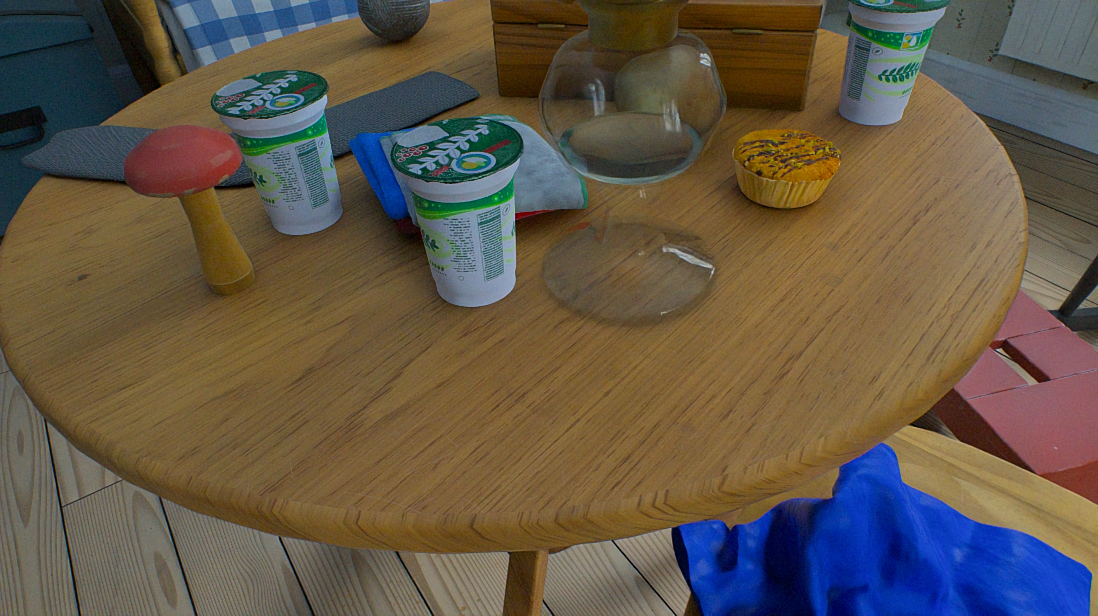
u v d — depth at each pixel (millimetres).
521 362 419
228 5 1742
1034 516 664
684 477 352
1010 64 2124
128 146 638
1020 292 1190
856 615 571
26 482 1319
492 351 428
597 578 1120
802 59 620
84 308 478
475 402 397
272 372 423
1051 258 1672
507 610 863
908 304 442
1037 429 975
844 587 602
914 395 388
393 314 458
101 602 1132
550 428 380
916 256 478
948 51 2257
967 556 631
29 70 1692
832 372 401
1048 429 974
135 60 2494
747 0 608
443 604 1100
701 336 429
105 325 464
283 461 372
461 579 1130
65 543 1217
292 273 497
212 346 443
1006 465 706
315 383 414
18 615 1123
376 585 1130
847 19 2139
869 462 615
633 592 1100
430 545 346
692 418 381
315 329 451
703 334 430
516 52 673
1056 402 1009
